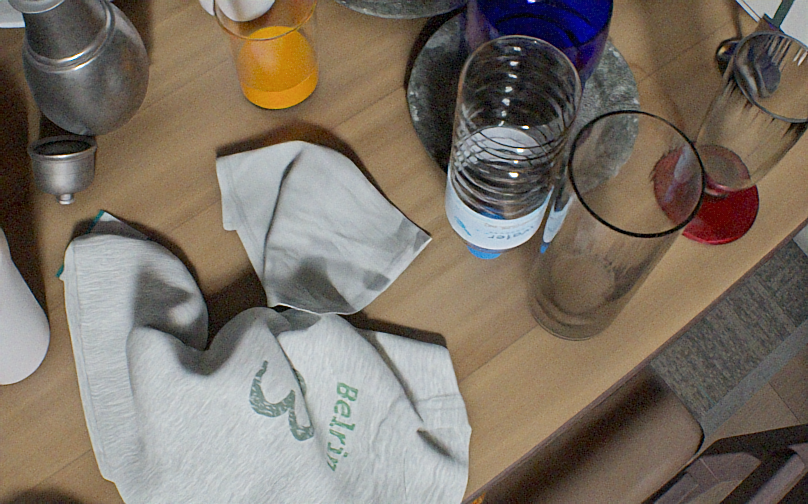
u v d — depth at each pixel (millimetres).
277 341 474
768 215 546
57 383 502
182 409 450
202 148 565
